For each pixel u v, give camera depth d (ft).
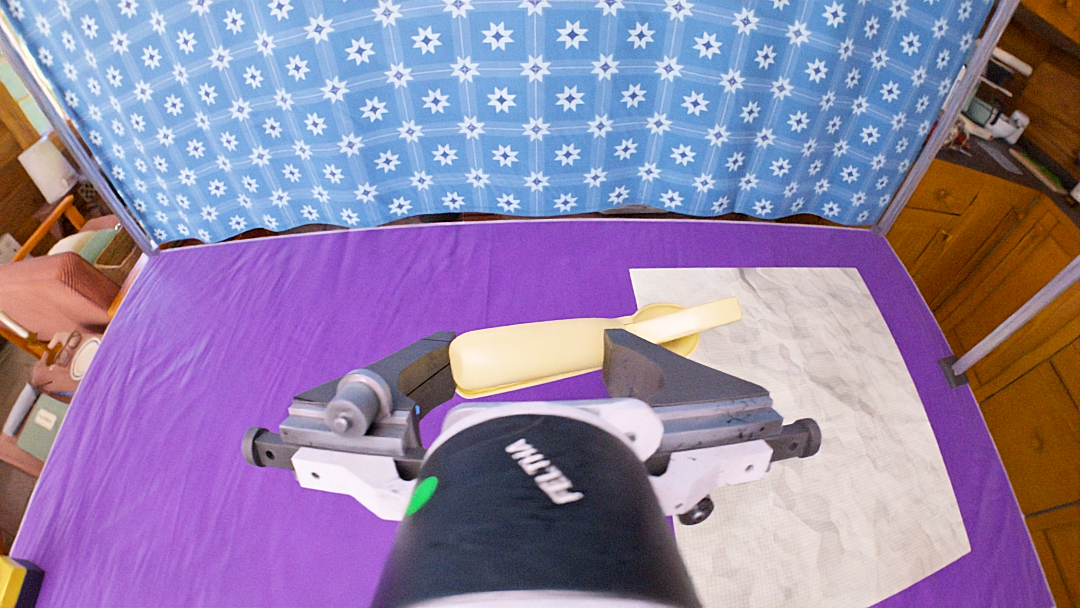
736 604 0.972
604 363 0.599
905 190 1.830
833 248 2.033
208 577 0.947
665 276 1.887
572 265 1.935
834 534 1.069
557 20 1.344
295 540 1.109
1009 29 2.250
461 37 1.407
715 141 1.791
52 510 0.915
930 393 1.382
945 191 2.343
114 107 1.286
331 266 1.955
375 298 1.819
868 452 1.255
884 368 1.502
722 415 0.347
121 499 1.055
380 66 1.487
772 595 0.970
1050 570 1.560
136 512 1.037
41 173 4.607
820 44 1.302
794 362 1.564
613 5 1.307
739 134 1.748
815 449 0.318
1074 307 1.841
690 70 1.537
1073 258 1.838
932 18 1.043
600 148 1.865
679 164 1.947
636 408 0.276
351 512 1.204
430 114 1.705
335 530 1.154
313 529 1.146
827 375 1.510
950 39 1.093
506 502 0.170
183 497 1.132
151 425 1.315
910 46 1.203
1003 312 2.796
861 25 1.197
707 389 0.386
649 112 1.759
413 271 1.922
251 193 1.919
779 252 2.000
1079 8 1.219
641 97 1.689
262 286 1.876
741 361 1.583
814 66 1.395
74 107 1.206
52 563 0.765
